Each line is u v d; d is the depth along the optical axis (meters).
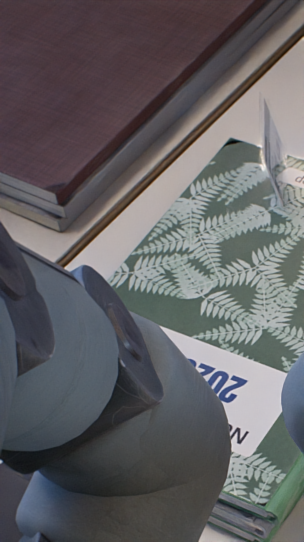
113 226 0.846
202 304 0.751
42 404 0.119
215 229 0.789
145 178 0.881
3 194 0.862
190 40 0.919
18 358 0.103
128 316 0.147
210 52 0.919
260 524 0.666
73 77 0.903
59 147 0.857
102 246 0.835
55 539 0.150
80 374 0.124
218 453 0.156
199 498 0.155
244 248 0.777
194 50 0.911
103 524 0.149
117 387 0.135
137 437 0.144
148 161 0.887
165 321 0.744
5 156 0.855
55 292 0.119
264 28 0.963
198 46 0.914
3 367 0.093
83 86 0.896
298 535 0.686
